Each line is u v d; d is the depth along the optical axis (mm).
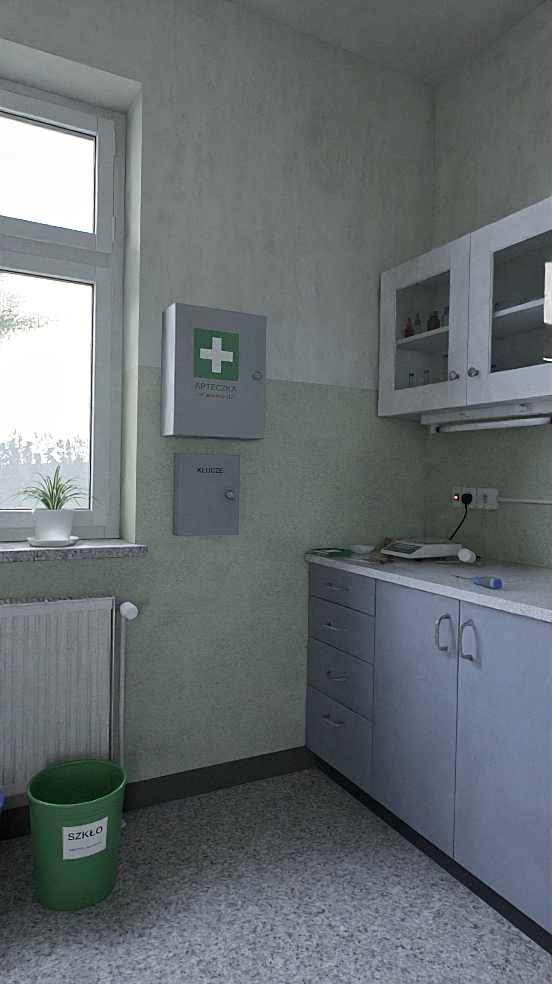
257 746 2481
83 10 2105
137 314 2231
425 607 1937
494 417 2270
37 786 1849
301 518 2553
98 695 2065
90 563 2158
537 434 2327
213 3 2322
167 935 1637
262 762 2486
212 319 2189
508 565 2307
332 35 2518
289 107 2483
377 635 2150
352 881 1871
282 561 2515
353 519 2674
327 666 2428
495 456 2504
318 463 2585
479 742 1737
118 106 2349
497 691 1682
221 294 2364
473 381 2208
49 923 1672
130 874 1883
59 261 2275
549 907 1532
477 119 2608
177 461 2256
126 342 2364
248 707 2458
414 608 1983
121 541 2310
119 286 2401
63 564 2116
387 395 2638
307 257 2538
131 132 2331
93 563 2163
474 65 2626
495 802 1685
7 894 1783
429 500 2842
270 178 2450
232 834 2104
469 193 2644
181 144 2277
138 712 2250
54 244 2286
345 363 2637
